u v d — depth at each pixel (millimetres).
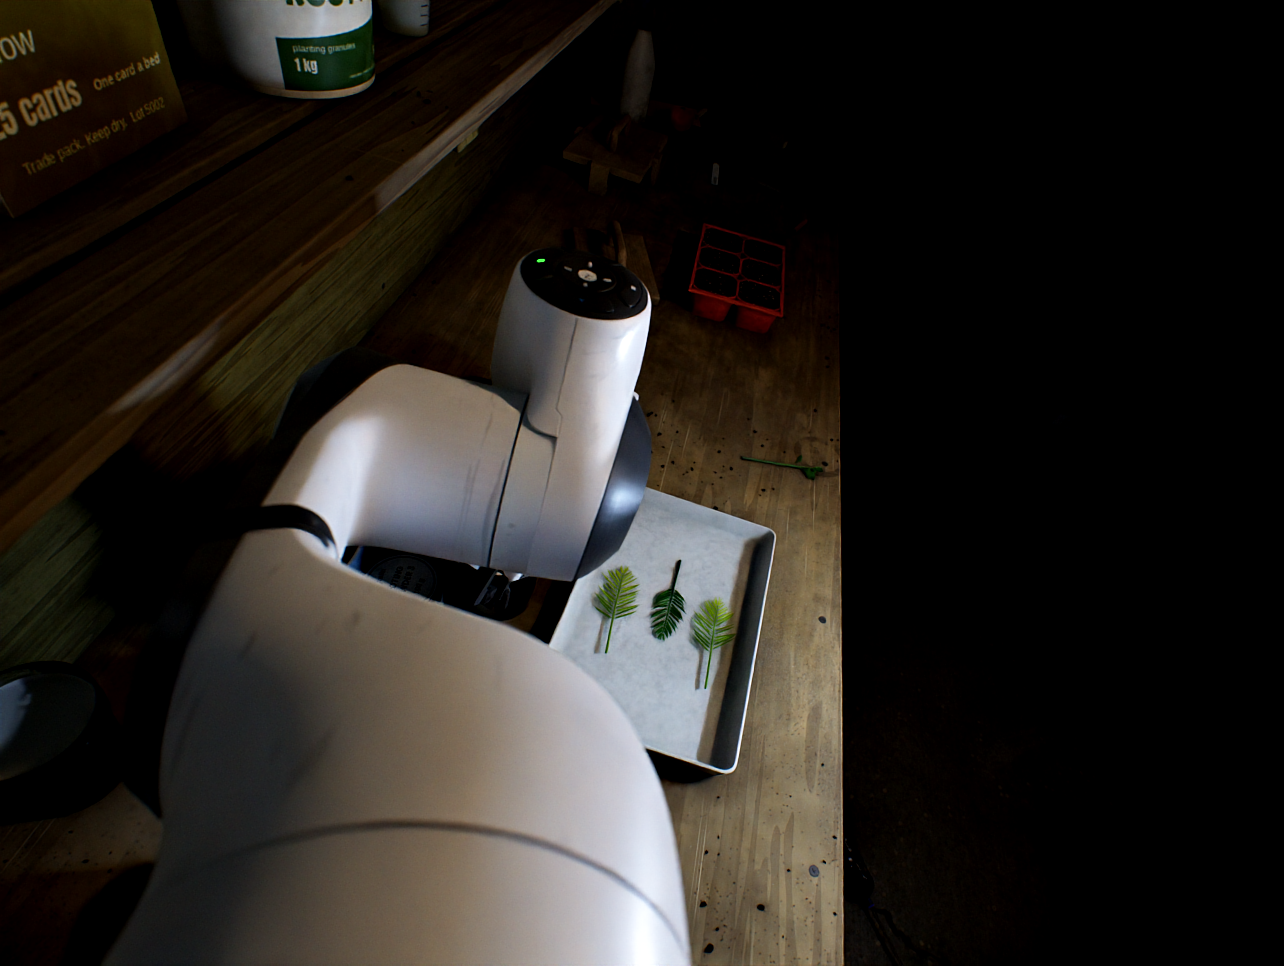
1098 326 2284
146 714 159
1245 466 2945
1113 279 2165
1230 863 1656
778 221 1449
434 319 966
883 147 1996
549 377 334
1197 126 1837
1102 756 1777
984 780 1652
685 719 651
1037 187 1911
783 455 946
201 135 392
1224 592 2342
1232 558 2482
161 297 297
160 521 617
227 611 171
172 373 277
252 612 169
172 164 366
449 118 482
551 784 128
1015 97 1797
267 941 94
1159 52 1736
